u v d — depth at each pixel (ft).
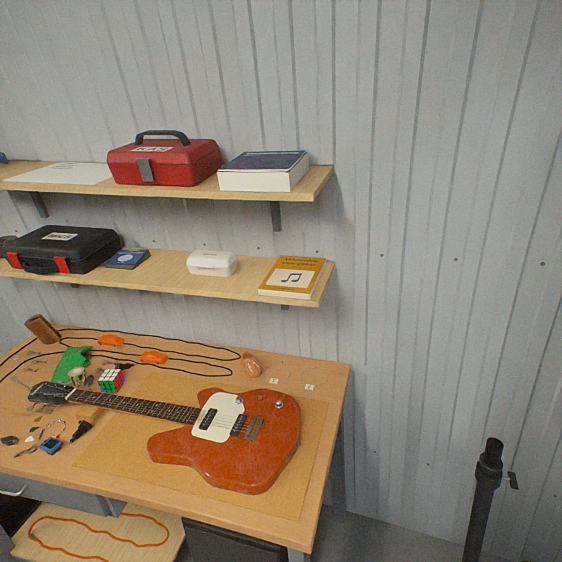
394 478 5.605
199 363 5.037
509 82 2.987
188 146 3.469
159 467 3.833
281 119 3.581
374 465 5.601
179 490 3.624
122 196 4.529
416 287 4.028
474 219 3.518
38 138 4.493
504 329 3.963
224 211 4.248
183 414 4.111
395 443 5.257
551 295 3.666
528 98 3.019
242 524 3.338
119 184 3.633
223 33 3.398
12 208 5.121
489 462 3.128
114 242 4.664
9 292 6.038
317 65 3.282
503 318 3.907
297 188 3.158
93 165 4.293
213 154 3.630
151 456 3.832
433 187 3.484
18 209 5.120
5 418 4.589
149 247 4.825
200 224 4.427
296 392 4.476
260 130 3.677
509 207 3.411
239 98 3.613
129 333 5.698
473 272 3.760
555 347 3.928
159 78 3.748
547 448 4.535
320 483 3.564
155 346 5.415
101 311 5.651
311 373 4.710
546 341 3.903
